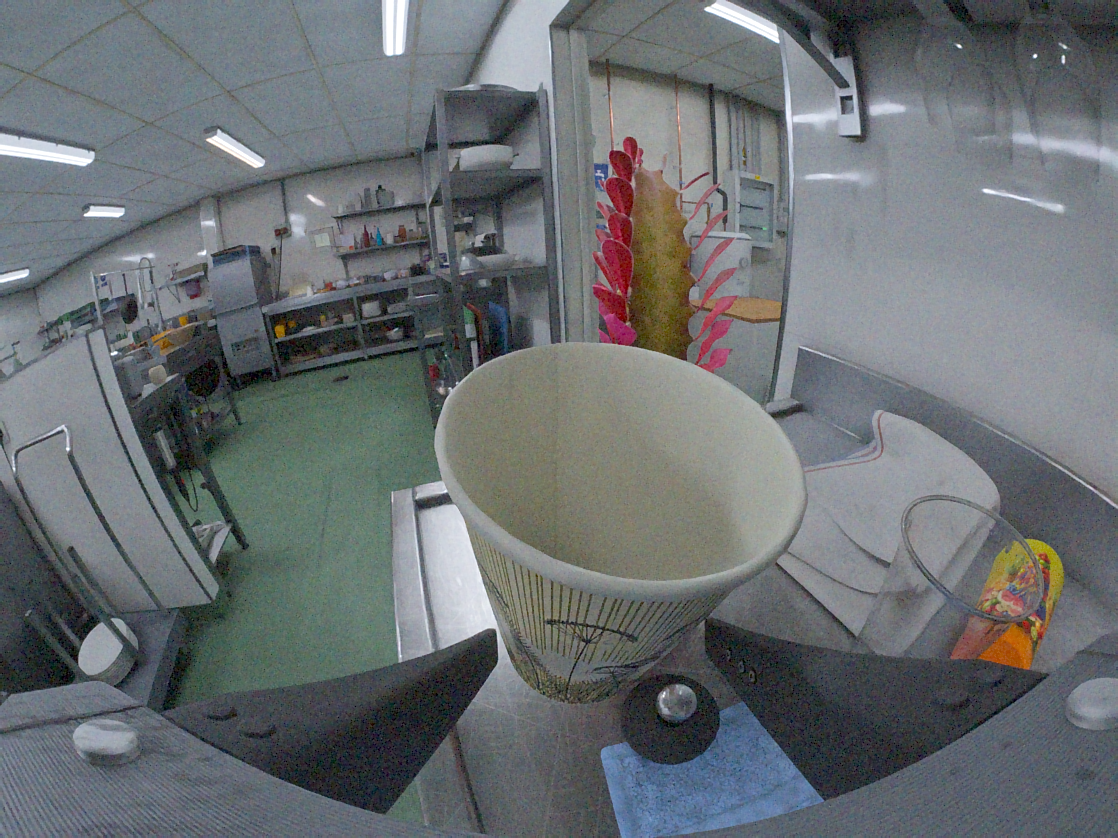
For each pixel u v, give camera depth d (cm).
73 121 60.6
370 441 253.0
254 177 326.4
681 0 117.8
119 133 104.1
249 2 68.9
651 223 17.4
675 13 131.6
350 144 319.8
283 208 385.5
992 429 27.6
